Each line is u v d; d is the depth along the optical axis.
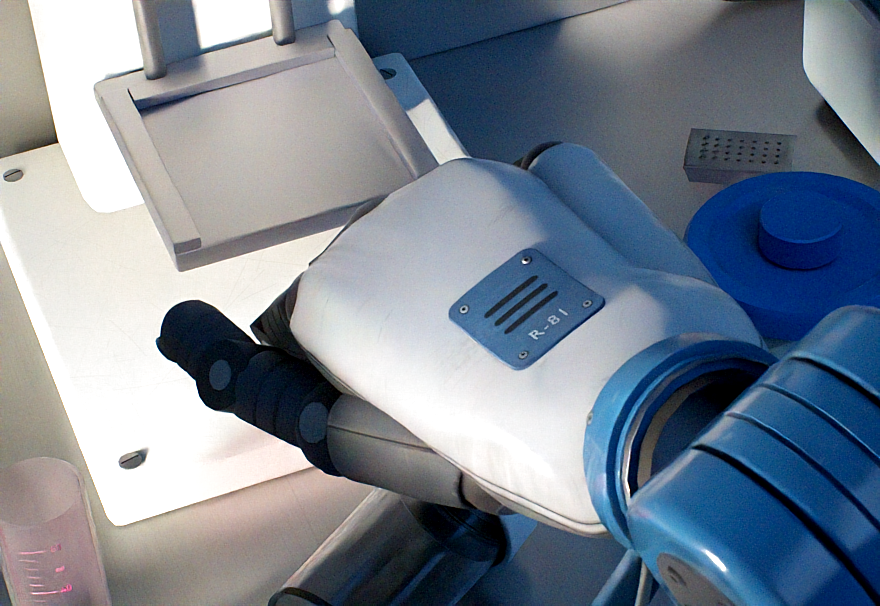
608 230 0.713
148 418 0.994
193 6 1.044
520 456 0.660
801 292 0.883
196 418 0.992
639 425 0.629
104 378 1.015
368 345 0.706
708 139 1.134
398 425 0.702
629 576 0.634
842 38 1.104
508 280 0.696
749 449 0.560
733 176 1.119
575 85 1.195
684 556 0.562
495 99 1.190
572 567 0.944
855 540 0.546
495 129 1.171
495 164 0.739
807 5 1.134
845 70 1.110
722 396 0.654
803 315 0.870
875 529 0.547
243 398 0.763
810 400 0.563
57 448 1.016
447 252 0.713
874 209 0.914
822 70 1.137
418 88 1.164
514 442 0.660
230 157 0.996
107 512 0.973
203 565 0.958
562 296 0.685
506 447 0.662
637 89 1.189
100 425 0.993
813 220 0.891
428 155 0.978
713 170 1.117
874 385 0.559
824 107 1.167
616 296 0.678
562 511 0.662
